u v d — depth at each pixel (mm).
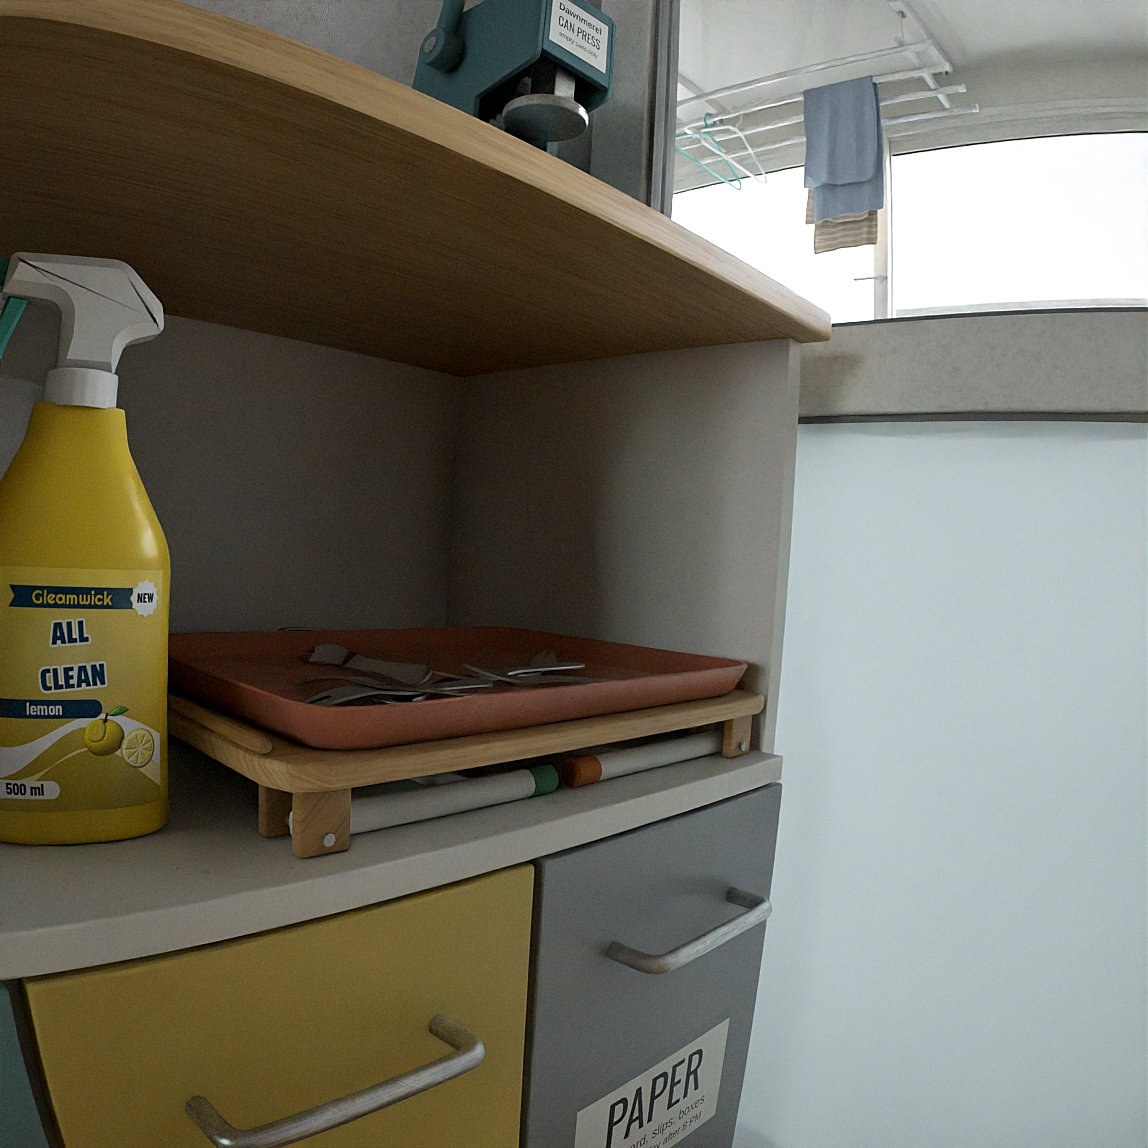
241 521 697
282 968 320
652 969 459
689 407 676
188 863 327
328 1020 337
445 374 846
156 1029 278
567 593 761
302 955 327
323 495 755
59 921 254
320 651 588
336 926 339
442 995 385
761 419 632
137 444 623
